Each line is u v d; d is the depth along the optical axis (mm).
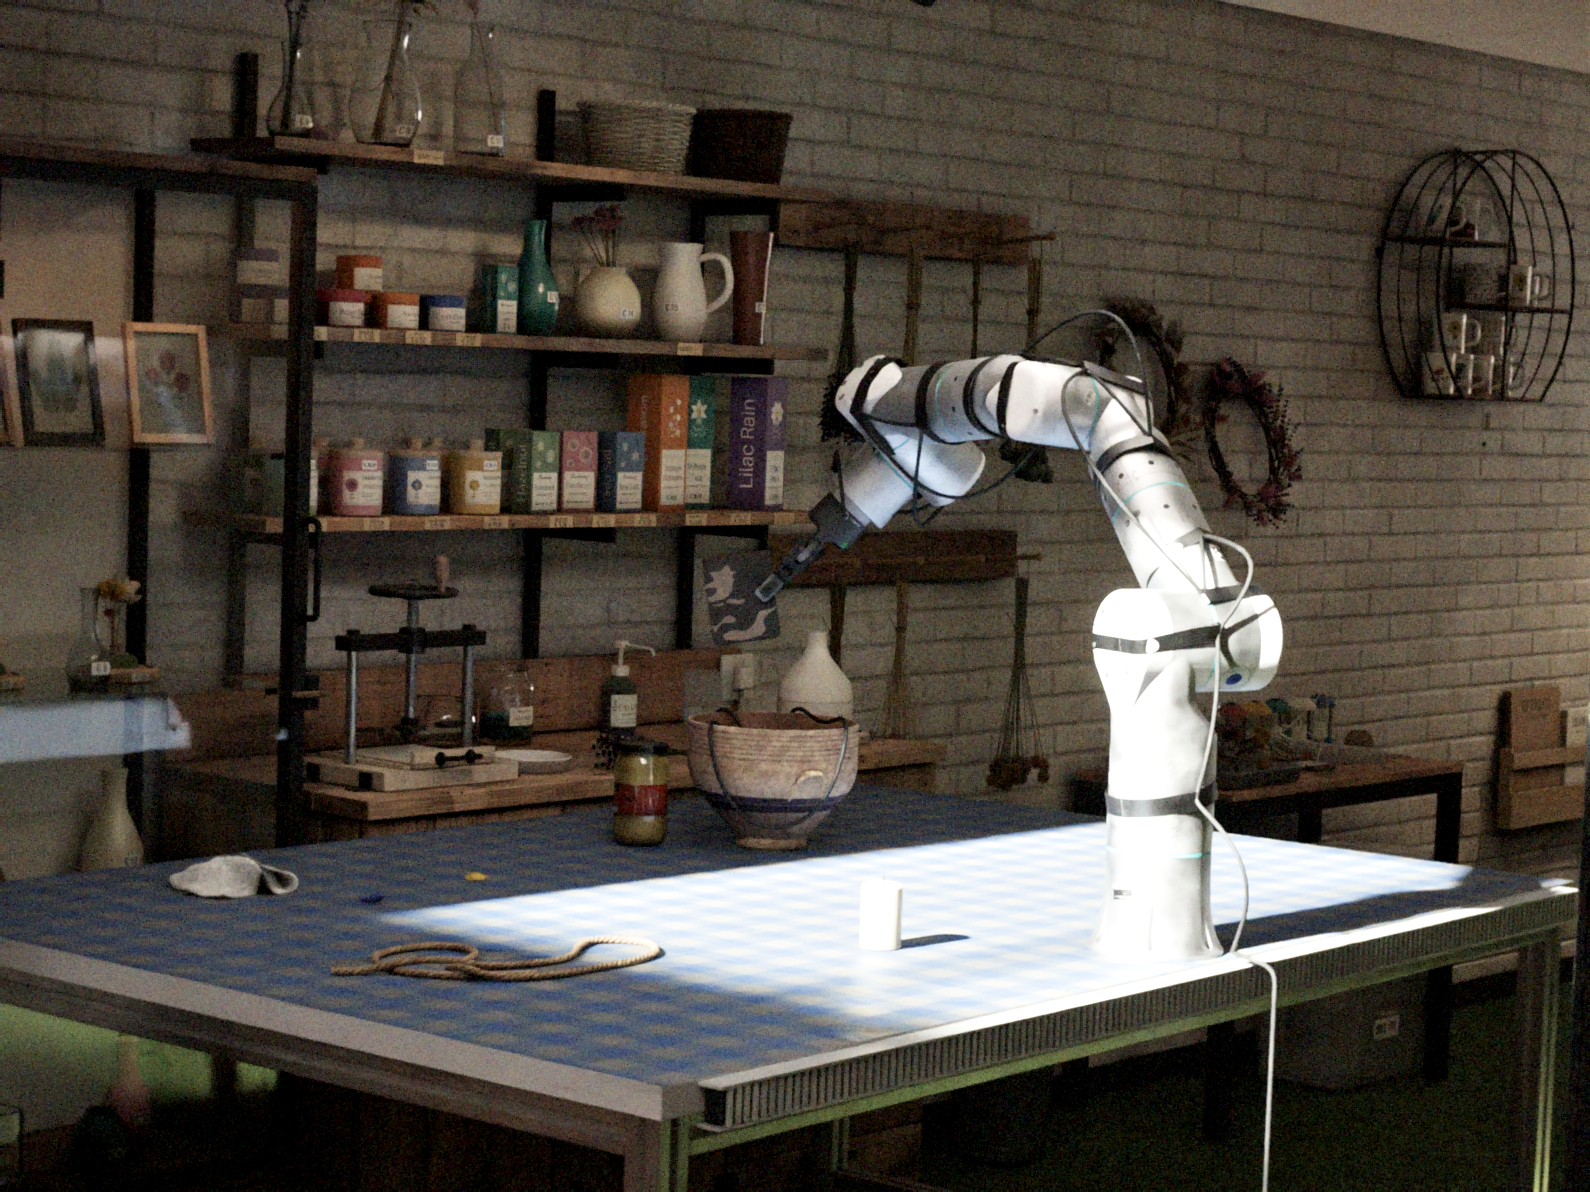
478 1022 3225
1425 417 7694
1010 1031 3349
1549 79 8017
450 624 5398
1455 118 7693
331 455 4965
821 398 6058
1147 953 3706
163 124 4884
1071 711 6718
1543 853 8293
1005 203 6429
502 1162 4885
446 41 5299
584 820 4688
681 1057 3096
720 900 4023
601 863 4288
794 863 4348
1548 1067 4445
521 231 5455
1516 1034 4444
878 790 5147
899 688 6094
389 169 5177
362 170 5188
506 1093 3111
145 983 3436
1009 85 6412
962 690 6442
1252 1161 6332
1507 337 7960
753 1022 3275
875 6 6091
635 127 5374
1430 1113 6836
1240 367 7042
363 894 3970
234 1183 4607
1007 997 3456
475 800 4769
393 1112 4711
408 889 4020
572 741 5438
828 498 4447
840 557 6090
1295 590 7324
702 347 5468
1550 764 8164
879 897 3701
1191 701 3713
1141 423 3949
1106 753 6828
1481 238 7826
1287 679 7326
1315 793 6661
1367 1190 6120
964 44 6296
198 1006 3382
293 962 3508
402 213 5259
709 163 5624
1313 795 6656
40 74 4716
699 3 5735
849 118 6060
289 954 3554
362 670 5225
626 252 5644
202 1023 3394
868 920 3709
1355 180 7390
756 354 5573
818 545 4435
